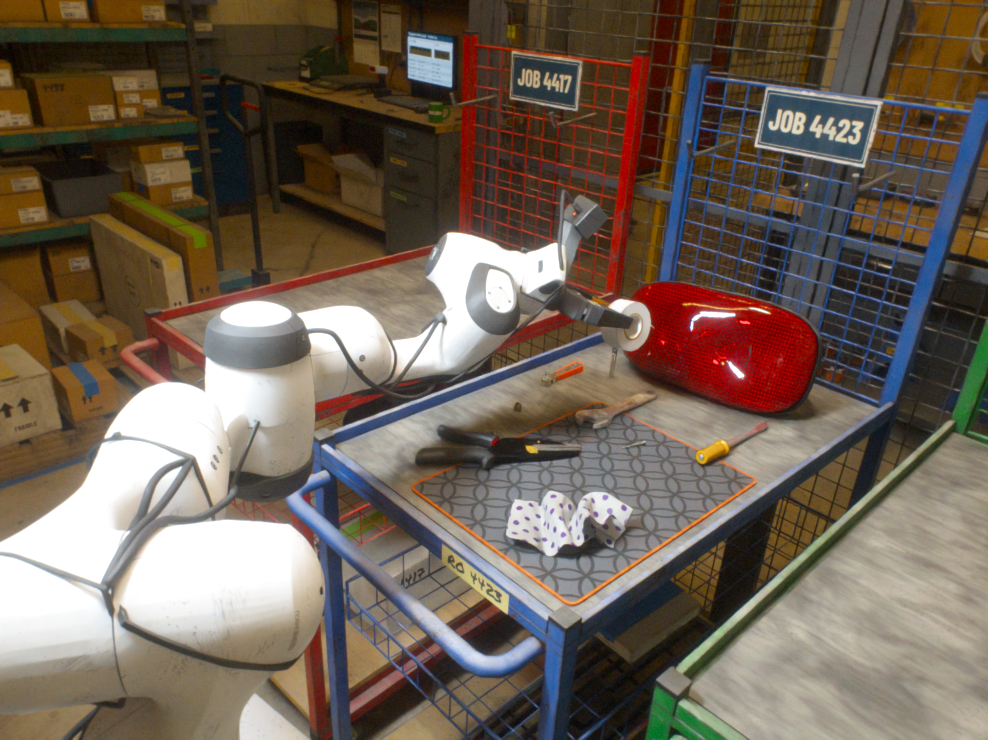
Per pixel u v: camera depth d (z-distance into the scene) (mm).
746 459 1308
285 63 5999
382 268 2058
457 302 1101
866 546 1118
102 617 491
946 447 1375
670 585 1517
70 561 506
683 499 1192
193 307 1734
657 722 867
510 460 1251
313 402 839
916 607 1012
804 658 925
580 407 1440
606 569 1042
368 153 5903
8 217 3394
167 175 3799
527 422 1382
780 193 3213
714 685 883
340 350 926
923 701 879
